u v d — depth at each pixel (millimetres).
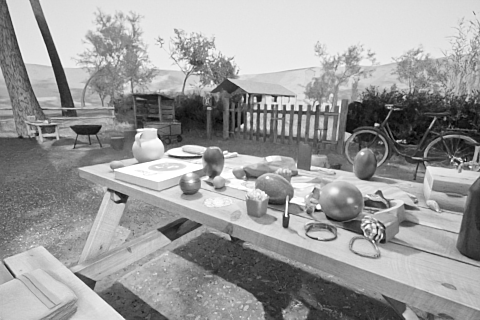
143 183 905
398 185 977
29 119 6611
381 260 503
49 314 669
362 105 5587
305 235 593
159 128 6205
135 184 930
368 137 5556
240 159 1372
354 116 5682
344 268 499
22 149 5291
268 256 1759
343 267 500
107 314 727
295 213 711
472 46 9383
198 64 33842
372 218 568
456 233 623
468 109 4582
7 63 6761
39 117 7374
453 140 4665
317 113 5467
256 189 771
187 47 30831
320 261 526
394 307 790
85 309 743
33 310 670
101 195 2815
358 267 483
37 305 688
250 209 684
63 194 2823
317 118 5486
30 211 2390
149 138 1168
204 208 732
